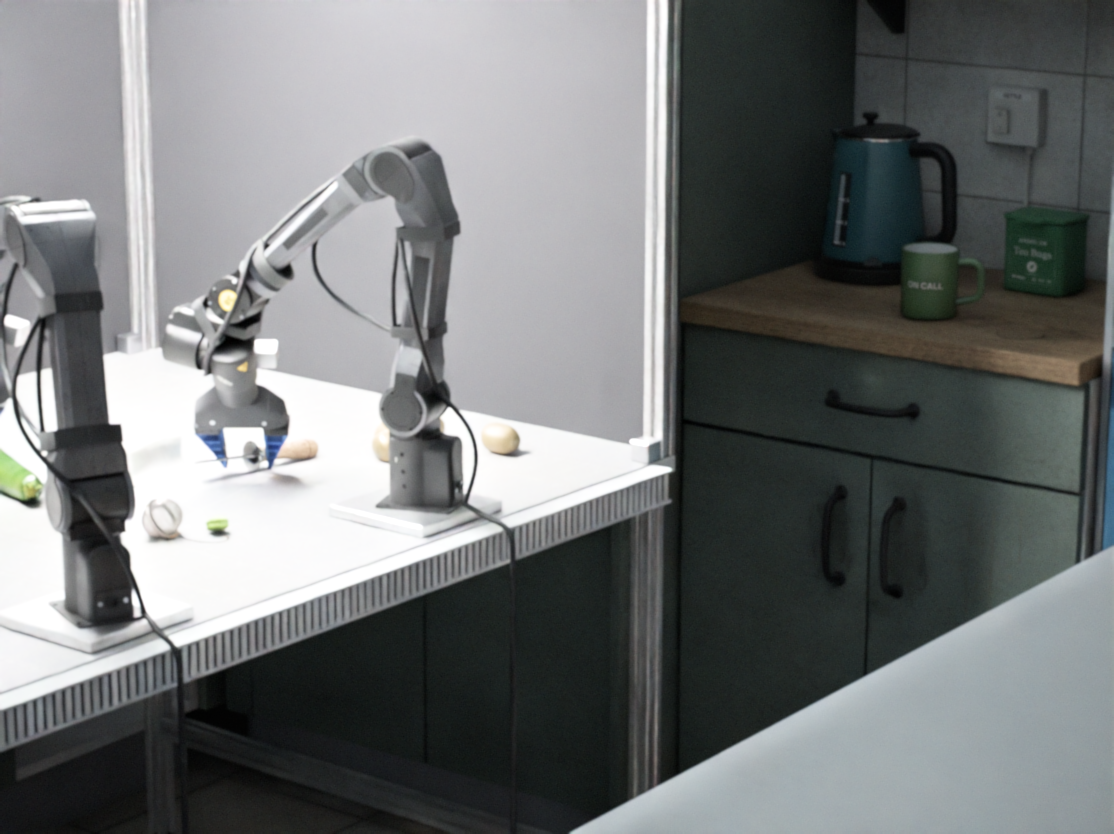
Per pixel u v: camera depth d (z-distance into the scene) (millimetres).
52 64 4029
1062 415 3752
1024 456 3799
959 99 4297
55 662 2893
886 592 3935
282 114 3989
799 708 4107
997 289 4141
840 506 3993
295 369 4074
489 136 3760
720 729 4202
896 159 4145
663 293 3593
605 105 3629
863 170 4148
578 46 3637
